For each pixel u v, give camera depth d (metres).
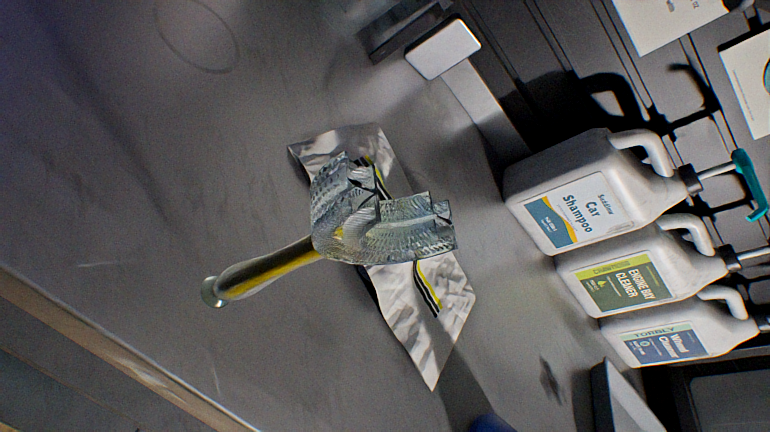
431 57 0.658
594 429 0.696
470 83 0.745
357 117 0.508
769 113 0.663
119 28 0.315
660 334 0.855
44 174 0.245
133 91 0.305
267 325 0.317
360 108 0.520
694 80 0.668
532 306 0.688
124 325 0.247
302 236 0.375
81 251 0.245
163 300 0.268
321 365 0.340
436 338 0.462
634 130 0.660
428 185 0.576
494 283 0.617
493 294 0.602
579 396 0.699
